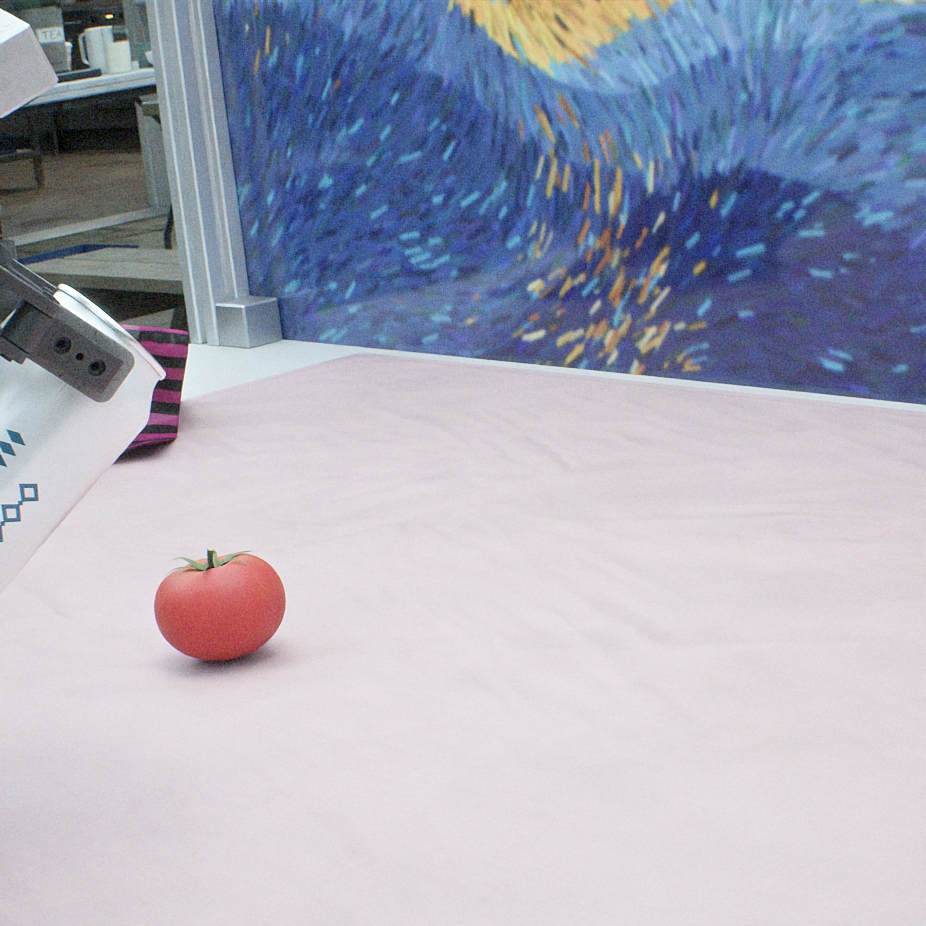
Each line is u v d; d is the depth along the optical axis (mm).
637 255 1492
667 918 693
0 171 12676
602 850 751
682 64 1420
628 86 1460
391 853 768
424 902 725
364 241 1704
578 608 1020
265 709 930
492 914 710
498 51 1544
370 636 1013
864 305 1357
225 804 829
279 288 1800
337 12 1663
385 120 1652
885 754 804
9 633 1078
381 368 1640
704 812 772
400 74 1627
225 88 1791
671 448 1300
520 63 1530
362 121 1672
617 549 1107
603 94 1479
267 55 1739
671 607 1005
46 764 890
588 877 730
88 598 1124
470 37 1561
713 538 1107
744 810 770
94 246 7194
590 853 749
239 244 1819
